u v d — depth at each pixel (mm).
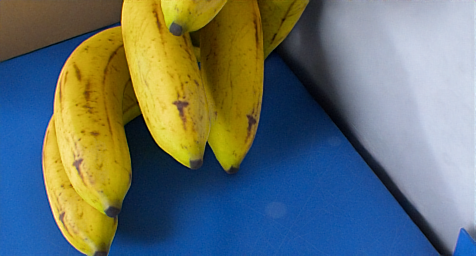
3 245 470
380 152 514
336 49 525
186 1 424
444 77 423
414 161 479
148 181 503
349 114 537
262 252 466
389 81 476
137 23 443
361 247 469
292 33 579
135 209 488
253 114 470
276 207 489
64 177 452
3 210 488
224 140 466
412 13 432
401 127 480
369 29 478
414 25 433
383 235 475
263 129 534
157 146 524
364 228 478
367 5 471
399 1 439
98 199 415
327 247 469
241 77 469
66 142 430
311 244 470
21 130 534
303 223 481
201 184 502
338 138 528
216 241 472
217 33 478
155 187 500
